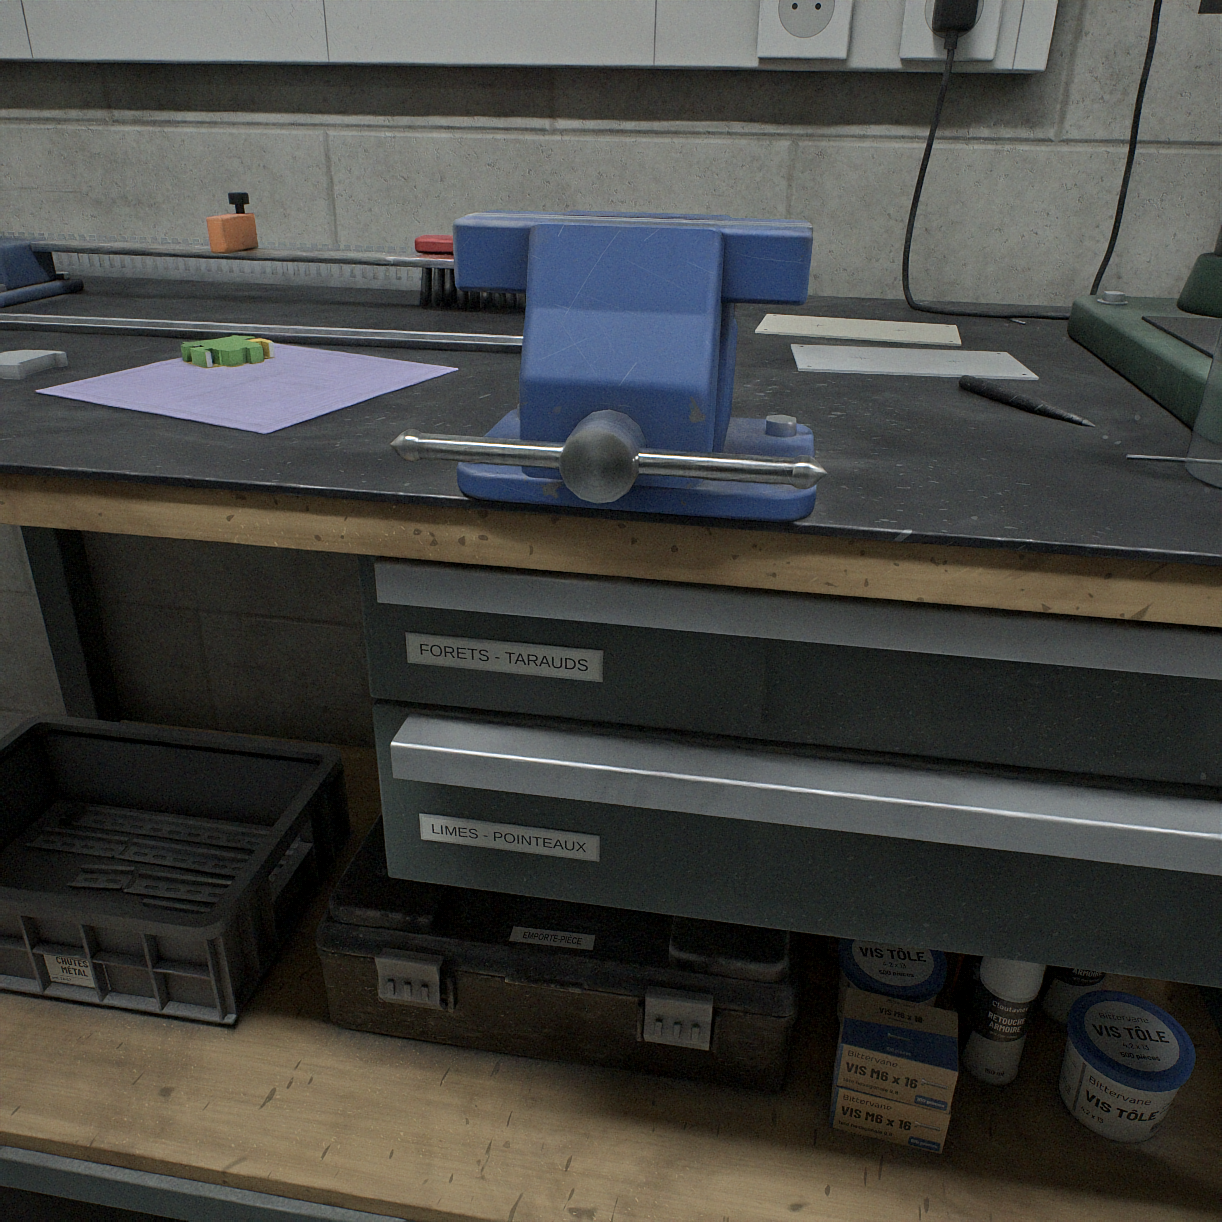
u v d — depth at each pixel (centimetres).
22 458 52.0
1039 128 97.7
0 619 144.8
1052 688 52.3
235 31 102.3
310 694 141.2
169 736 119.1
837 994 102.2
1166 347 67.8
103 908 93.0
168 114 111.0
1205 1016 100.5
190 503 51.0
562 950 89.2
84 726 120.7
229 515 50.9
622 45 97.0
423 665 58.2
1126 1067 84.9
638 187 106.1
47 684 148.5
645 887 62.4
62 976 99.1
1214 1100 91.8
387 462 52.5
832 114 100.2
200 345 71.9
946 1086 83.1
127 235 117.6
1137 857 51.8
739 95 100.9
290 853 116.9
